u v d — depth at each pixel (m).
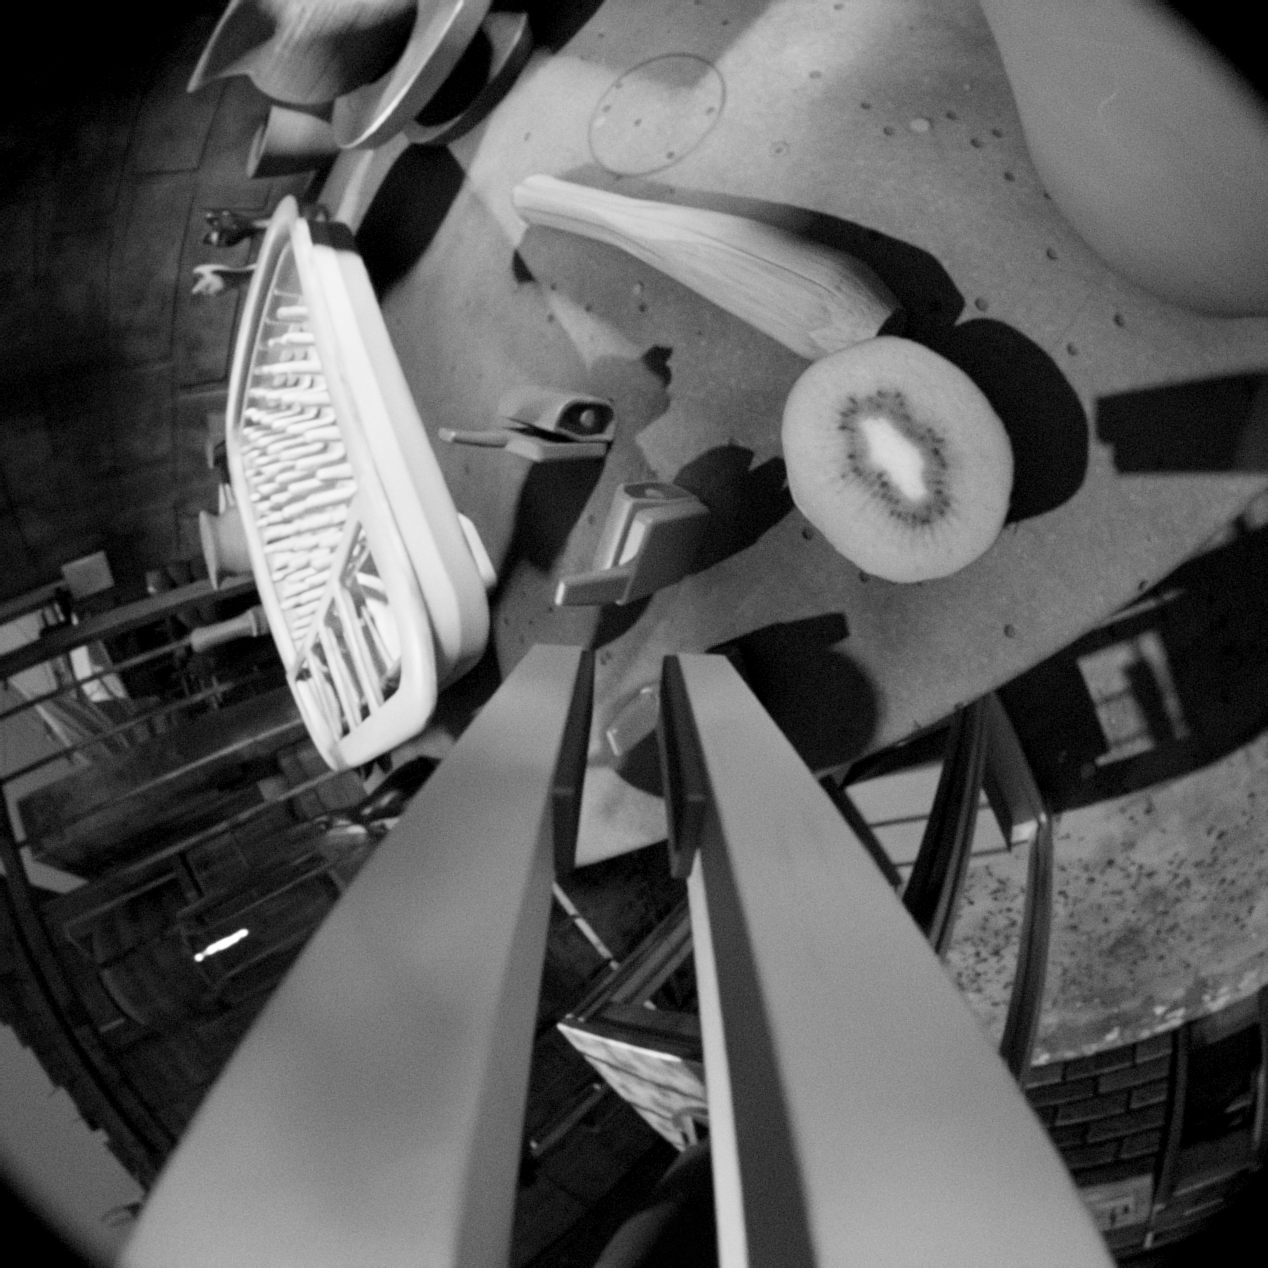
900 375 0.095
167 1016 0.343
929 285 0.105
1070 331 0.084
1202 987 0.476
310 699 0.384
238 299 0.392
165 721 1.430
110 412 0.362
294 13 0.058
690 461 0.174
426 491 0.211
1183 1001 0.516
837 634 0.160
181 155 0.188
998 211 0.082
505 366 0.215
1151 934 0.618
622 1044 0.364
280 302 0.262
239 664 3.421
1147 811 0.629
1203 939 0.504
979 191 0.082
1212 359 0.056
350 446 0.182
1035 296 0.087
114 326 0.286
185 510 0.582
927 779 0.722
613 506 0.160
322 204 0.281
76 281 0.203
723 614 0.185
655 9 0.098
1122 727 0.657
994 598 0.124
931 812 0.450
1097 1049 0.702
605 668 0.233
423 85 0.124
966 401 0.089
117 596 3.655
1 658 0.368
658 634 0.208
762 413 0.152
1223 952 0.449
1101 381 0.084
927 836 0.415
